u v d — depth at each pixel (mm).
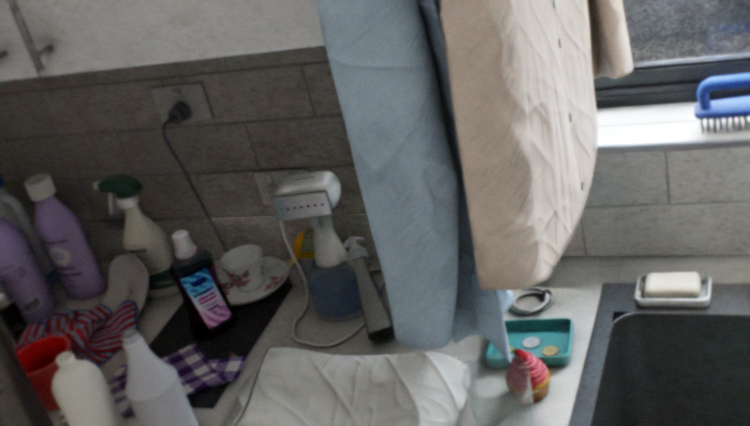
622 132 1560
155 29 1296
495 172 941
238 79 1699
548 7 1098
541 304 1561
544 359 1407
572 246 1650
